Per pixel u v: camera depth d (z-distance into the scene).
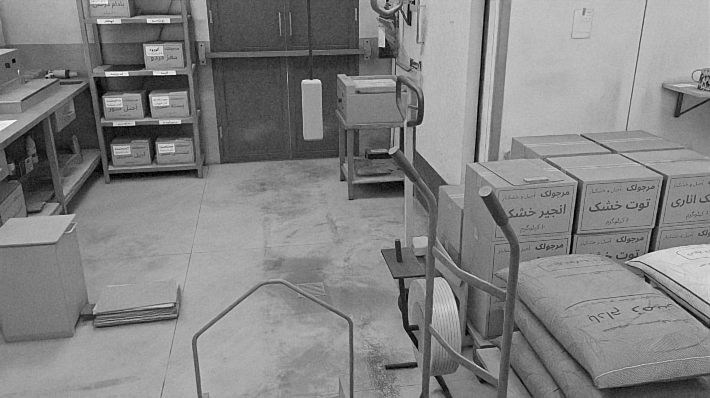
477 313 2.779
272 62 5.402
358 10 5.356
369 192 4.878
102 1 4.699
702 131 3.453
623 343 1.885
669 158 2.825
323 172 5.366
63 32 5.040
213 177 5.254
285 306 3.234
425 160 4.270
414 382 2.635
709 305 2.177
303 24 5.333
